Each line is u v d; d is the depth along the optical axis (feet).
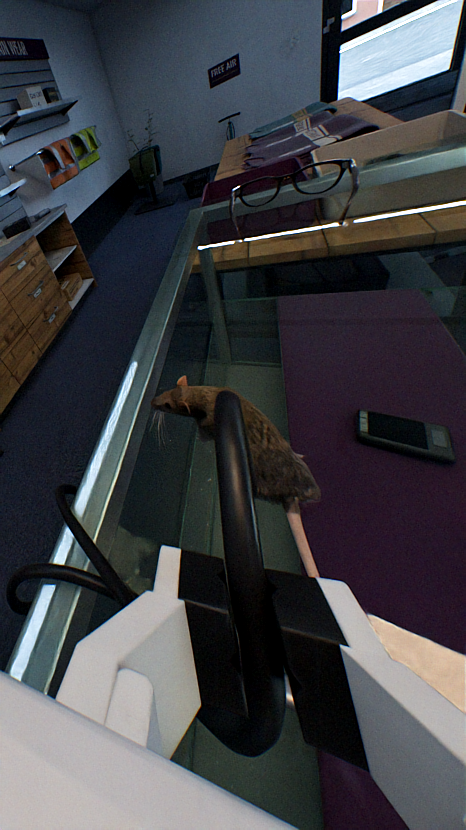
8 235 6.585
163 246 9.005
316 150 2.809
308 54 10.083
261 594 0.184
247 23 10.285
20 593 3.167
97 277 9.220
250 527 0.200
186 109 12.675
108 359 5.734
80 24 11.545
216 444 0.248
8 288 5.637
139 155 11.504
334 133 3.415
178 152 13.880
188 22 10.955
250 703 0.184
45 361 6.614
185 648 0.176
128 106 13.637
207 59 11.355
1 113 7.573
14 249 5.750
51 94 8.481
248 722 0.187
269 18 9.980
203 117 12.574
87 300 8.209
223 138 12.715
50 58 9.717
